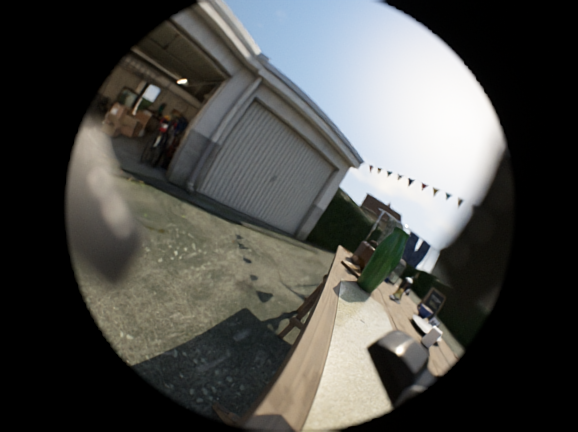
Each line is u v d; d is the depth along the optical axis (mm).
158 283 685
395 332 95
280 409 62
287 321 1093
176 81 3447
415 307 669
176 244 1126
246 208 3138
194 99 4885
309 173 3504
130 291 478
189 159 2163
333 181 3690
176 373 292
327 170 3689
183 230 1370
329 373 126
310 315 261
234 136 2514
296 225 3894
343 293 412
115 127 1671
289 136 2968
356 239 5291
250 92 2064
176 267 916
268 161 2974
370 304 424
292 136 2983
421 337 304
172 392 187
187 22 693
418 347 68
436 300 2266
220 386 354
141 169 1707
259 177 3018
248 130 2570
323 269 2828
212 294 934
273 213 3469
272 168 3068
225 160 2610
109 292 352
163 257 896
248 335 775
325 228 4247
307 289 1800
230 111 2069
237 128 2469
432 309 2215
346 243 5087
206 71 1909
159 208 1357
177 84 3756
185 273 932
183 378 290
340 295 389
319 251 3964
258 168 2946
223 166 2623
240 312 934
